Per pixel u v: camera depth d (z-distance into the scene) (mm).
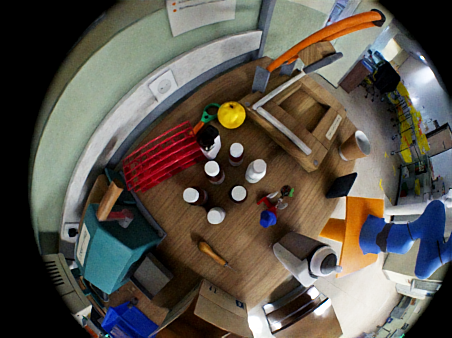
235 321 205
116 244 161
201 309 188
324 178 420
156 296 279
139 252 214
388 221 1402
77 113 108
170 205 351
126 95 221
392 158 1703
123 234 193
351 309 1062
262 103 372
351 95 1817
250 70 482
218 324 167
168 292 292
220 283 324
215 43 293
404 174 1544
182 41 234
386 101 2285
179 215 349
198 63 327
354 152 368
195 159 355
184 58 270
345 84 1702
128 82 210
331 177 425
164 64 251
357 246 386
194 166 379
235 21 267
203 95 429
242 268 341
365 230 377
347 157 417
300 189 403
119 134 274
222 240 351
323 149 384
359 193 1406
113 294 228
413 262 619
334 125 412
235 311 250
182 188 364
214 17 205
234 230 360
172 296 291
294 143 373
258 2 199
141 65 203
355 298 1111
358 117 1698
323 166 428
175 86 331
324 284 1141
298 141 356
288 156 418
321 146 385
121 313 150
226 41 311
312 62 216
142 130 367
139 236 239
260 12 261
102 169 272
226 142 403
